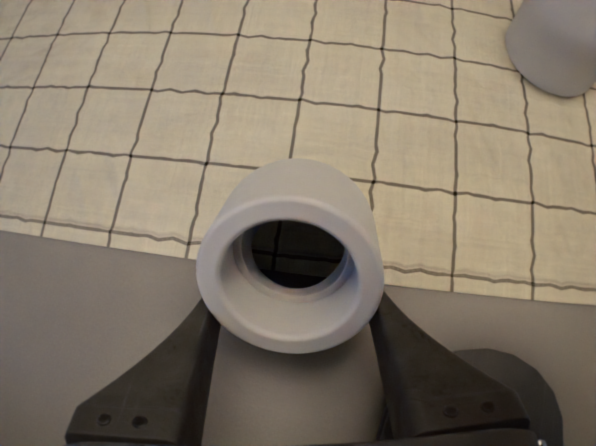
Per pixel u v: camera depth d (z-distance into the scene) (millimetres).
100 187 261
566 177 259
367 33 291
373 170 261
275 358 232
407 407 133
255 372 230
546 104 274
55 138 272
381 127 270
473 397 132
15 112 279
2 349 233
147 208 256
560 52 241
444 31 291
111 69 286
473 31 292
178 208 256
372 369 230
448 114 272
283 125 271
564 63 246
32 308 240
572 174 259
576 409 219
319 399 226
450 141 267
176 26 296
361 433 220
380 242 248
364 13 297
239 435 220
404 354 154
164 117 274
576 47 232
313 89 278
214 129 271
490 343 232
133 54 289
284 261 246
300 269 245
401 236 250
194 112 275
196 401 148
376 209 254
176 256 248
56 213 257
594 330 232
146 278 245
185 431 131
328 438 220
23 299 242
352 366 230
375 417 222
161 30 295
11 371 229
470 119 271
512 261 244
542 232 249
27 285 244
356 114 272
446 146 265
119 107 277
